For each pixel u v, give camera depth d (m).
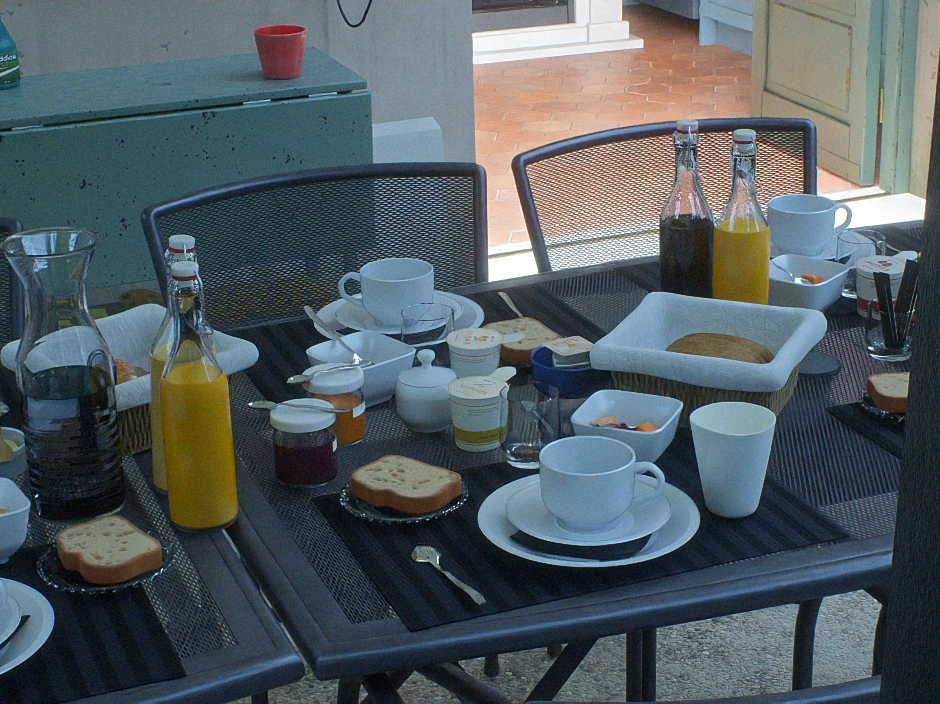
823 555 1.773
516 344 2.230
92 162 3.667
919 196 5.445
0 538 1.768
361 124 3.864
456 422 2.014
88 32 4.097
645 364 2.027
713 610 1.715
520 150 6.067
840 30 5.524
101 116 3.666
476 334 2.166
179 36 4.179
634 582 1.730
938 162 0.172
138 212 3.739
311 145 3.836
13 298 2.579
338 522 1.863
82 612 1.704
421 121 4.461
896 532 0.189
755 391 1.985
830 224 2.532
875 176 5.669
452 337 2.158
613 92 6.795
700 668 3.013
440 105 4.483
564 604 1.697
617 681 2.982
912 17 5.300
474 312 2.368
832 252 2.569
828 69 5.621
